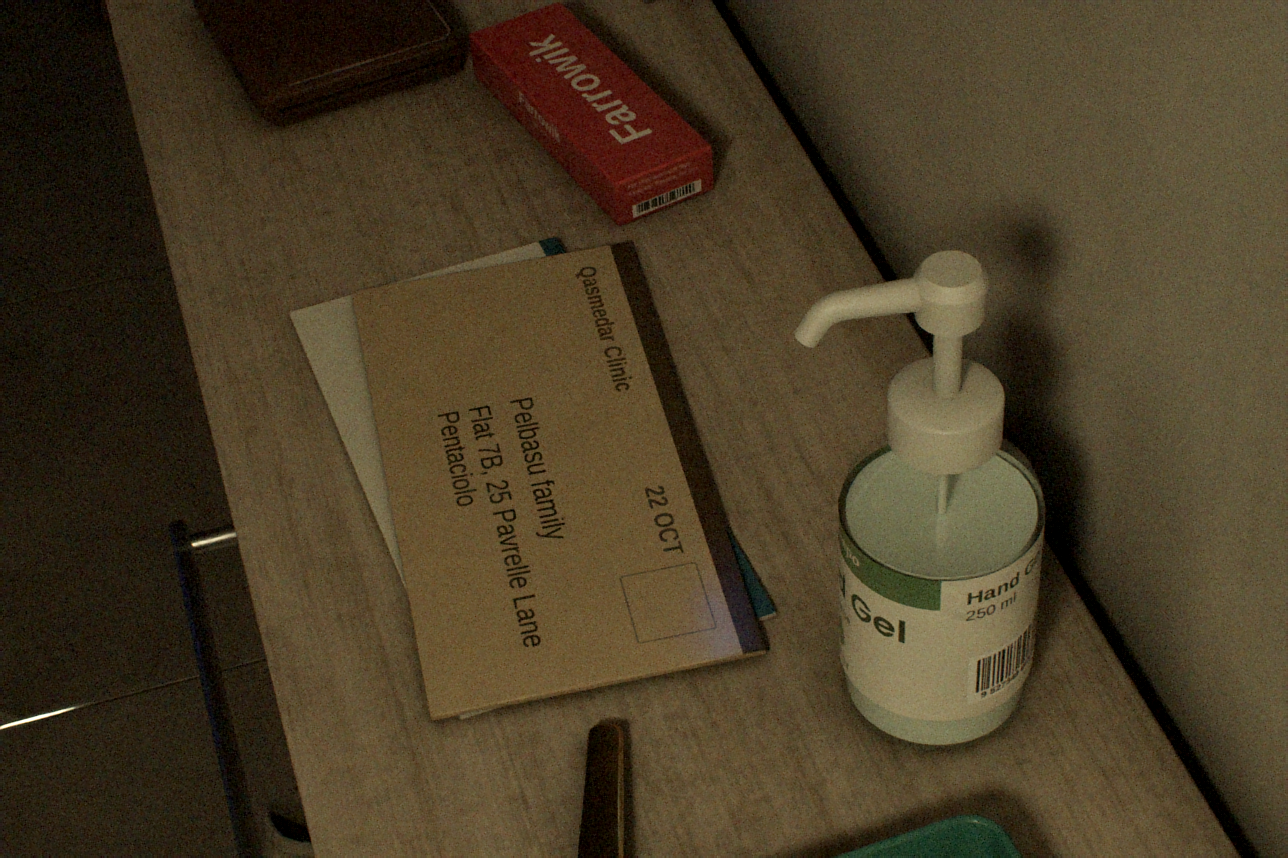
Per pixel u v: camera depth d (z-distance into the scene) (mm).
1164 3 612
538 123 947
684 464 803
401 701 738
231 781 810
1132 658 754
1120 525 735
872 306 613
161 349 2385
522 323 865
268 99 966
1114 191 674
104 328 2417
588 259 891
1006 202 764
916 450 641
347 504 806
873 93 874
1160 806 689
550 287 879
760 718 724
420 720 732
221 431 839
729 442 817
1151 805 690
